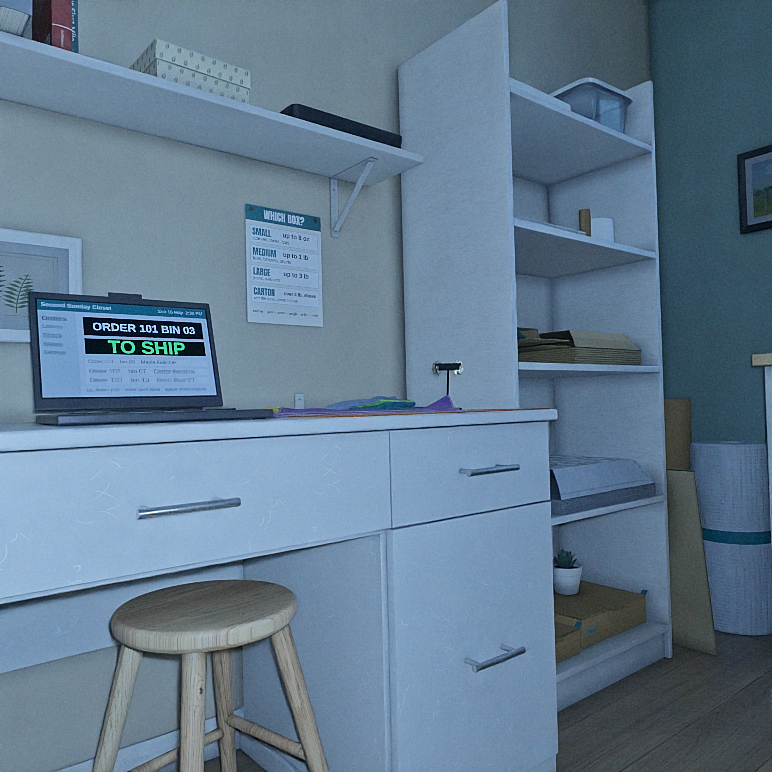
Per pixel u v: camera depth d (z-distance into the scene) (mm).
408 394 1815
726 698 1659
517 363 1533
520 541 1275
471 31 1621
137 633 950
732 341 2499
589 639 1769
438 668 1128
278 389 1584
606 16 2552
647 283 1969
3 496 727
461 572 1171
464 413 1172
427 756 1106
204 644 937
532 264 1989
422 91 1763
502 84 1544
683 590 1976
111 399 1140
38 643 1211
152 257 1402
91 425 906
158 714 1378
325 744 1216
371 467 1052
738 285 2481
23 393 1239
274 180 1596
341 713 1175
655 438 1952
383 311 1798
